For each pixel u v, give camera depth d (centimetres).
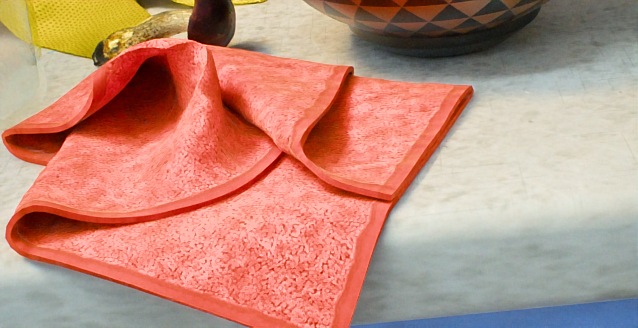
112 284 38.5
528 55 48.2
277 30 54.6
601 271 37.9
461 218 37.6
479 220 37.5
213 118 41.2
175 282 37.1
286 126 40.6
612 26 49.9
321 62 50.4
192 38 49.9
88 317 39.0
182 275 37.2
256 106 42.5
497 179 39.1
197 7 49.9
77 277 38.4
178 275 37.2
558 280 38.1
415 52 48.4
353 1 45.1
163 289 37.0
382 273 38.1
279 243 37.5
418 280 38.2
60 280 38.5
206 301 36.8
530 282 38.1
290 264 37.2
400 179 39.0
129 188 40.5
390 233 37.7
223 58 46.5
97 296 38.7
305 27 54.5
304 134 39.8
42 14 58.2
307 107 41.9
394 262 37.9
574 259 37.7
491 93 45.3
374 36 48.7
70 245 38.4
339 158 40.9
